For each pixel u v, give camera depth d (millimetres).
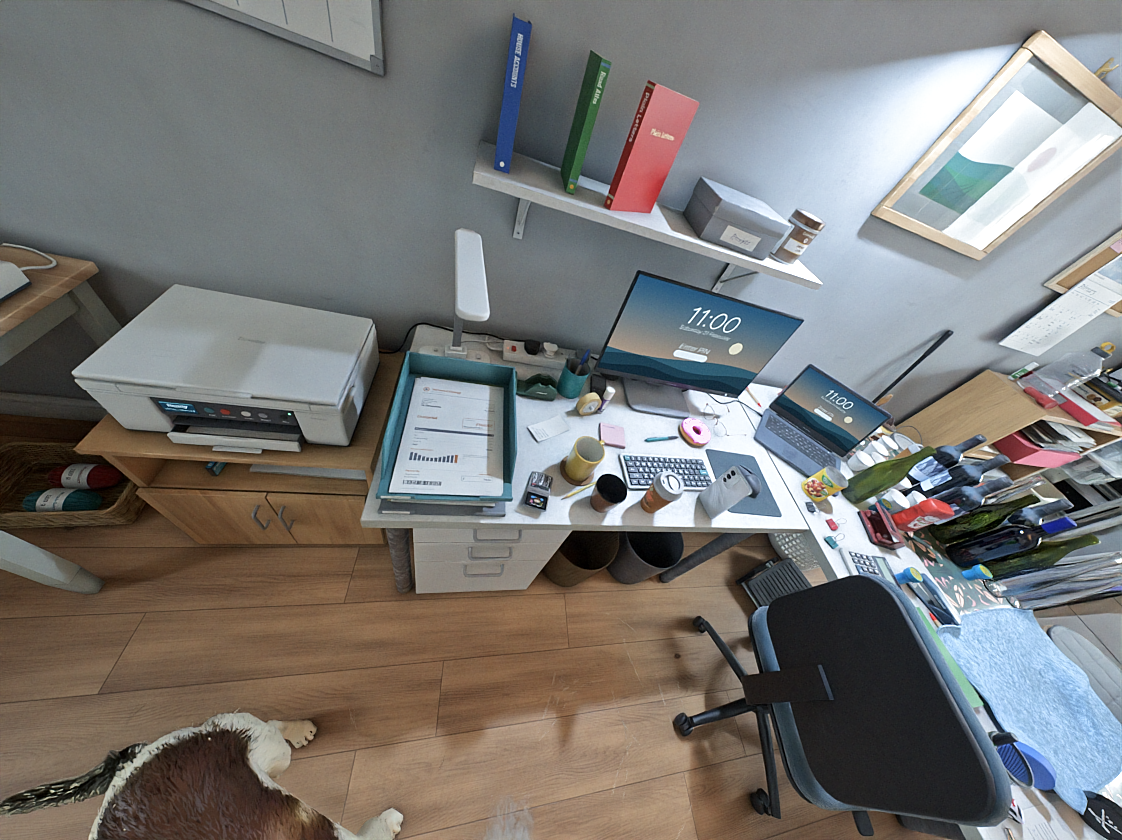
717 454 1129
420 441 740
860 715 734
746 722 1319
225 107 697
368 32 637
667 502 836
